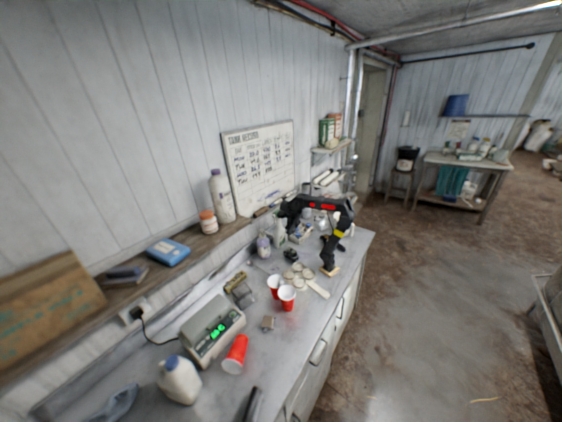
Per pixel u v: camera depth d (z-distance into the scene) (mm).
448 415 1218
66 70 500
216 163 916
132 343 794
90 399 684
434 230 2823
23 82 455
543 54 2250
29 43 448
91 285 512
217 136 886
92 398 686
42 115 488
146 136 671
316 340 808
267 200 1268
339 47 1545
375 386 1359
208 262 1023
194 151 818
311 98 1409
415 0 1192
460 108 2634
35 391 604
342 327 1577
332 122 1562
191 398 645
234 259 1156
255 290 1038
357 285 1698
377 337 1631
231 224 877
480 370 1402
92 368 701
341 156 1936
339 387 1366
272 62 1037
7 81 438
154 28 618
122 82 589
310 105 1422
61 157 529
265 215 1209
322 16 1278
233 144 948
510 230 2725
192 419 626
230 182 994
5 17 418
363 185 3503
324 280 1069
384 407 1266
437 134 3095
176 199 807
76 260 510
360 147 3267
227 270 1132
